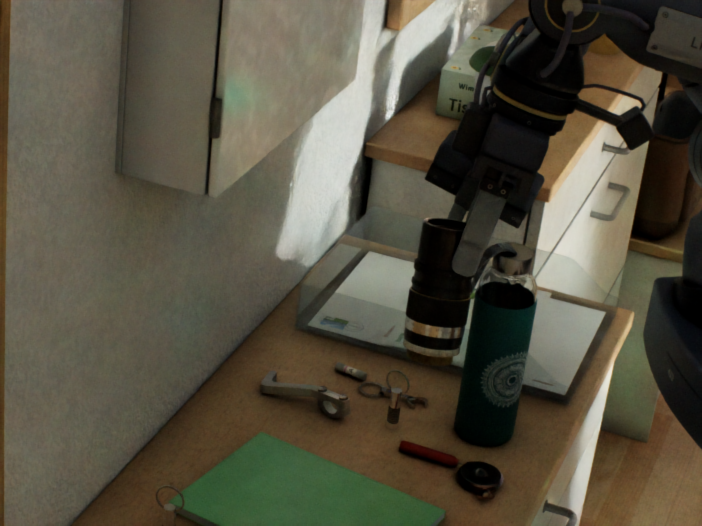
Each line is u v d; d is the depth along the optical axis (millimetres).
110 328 1636
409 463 1817
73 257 1516
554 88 1289
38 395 1520
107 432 1695
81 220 1512
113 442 1717
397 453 1832
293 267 2132
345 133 2194
